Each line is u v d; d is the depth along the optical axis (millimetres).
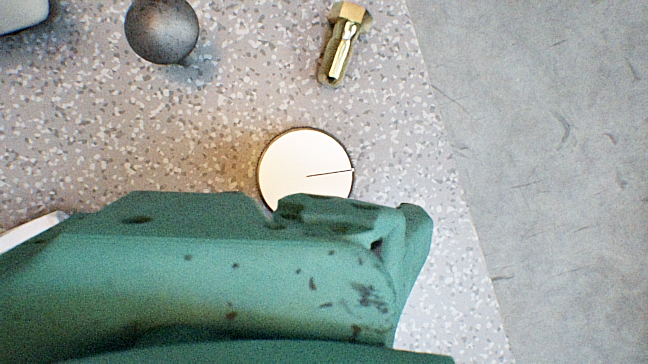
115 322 53
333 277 52
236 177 205
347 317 53
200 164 204
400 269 84
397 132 210
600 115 1105
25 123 198
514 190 1091
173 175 203
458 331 213
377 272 53
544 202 1097
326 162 186
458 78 1079
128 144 202
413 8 1070
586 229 1105
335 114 208
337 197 82
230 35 204
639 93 1111
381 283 53
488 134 1086
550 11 1093
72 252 50
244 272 51
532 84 1092
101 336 53
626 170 1111
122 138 201
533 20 1091
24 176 199
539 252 1097
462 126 1081
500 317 215
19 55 198
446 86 1077
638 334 1117
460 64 1079
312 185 186
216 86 204
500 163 1088
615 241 1110
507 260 1092
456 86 1079
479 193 1085
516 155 1091
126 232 53
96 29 200
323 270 52
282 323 53
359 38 208
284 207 71
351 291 52
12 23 173
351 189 187
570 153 1100
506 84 1087
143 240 51
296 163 185
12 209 198
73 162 200
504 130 1088
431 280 212
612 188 1109
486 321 214
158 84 202
